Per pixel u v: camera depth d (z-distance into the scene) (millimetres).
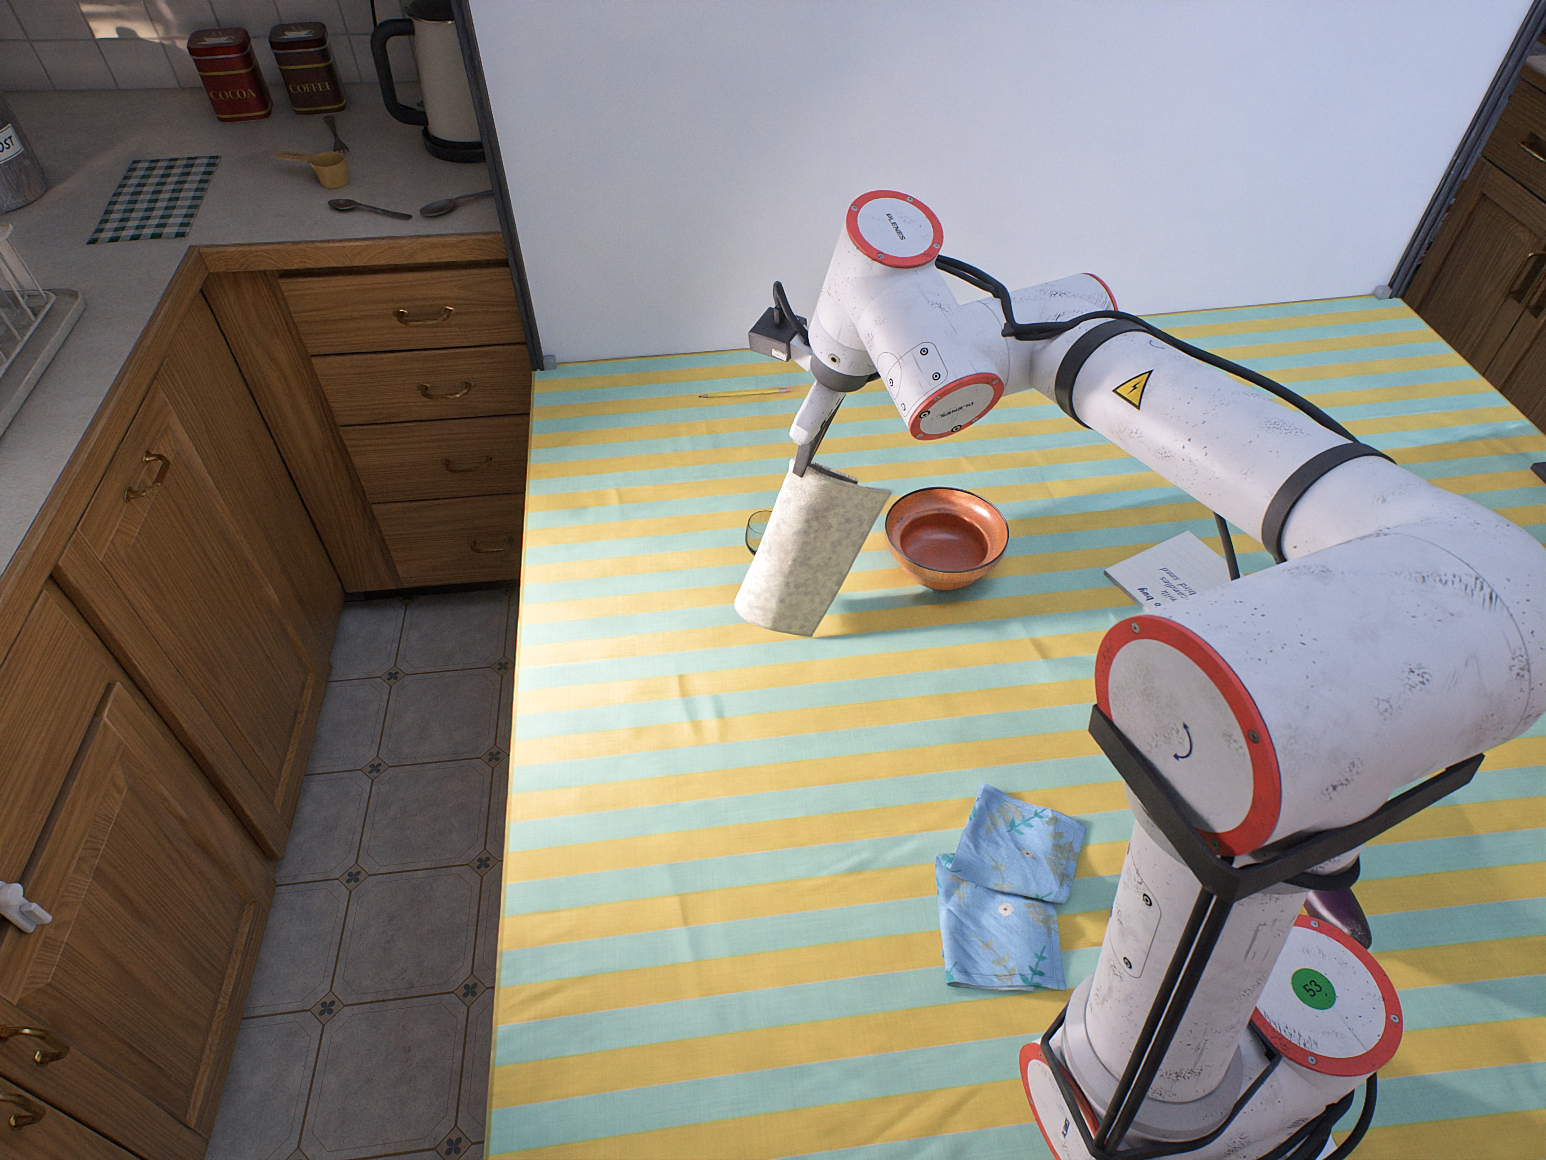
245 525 1679
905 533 1366
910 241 792
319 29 1840
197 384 1605
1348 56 1502
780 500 1136
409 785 1961
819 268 1633
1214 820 467
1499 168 2284
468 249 1599
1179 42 1453
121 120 1872
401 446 1884
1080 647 1267
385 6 1907
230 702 1581
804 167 1510
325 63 1838
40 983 1121
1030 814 1101
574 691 1227
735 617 1306
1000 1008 966
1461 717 451
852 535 1173
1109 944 638
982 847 1050
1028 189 1582
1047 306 783
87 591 1244
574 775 1145
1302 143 1589
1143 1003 617
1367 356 1686
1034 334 761
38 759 1134
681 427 1578
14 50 1907
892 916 1028
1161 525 1417
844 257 803
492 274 1655
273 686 1738
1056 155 1548
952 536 1386
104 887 1236
